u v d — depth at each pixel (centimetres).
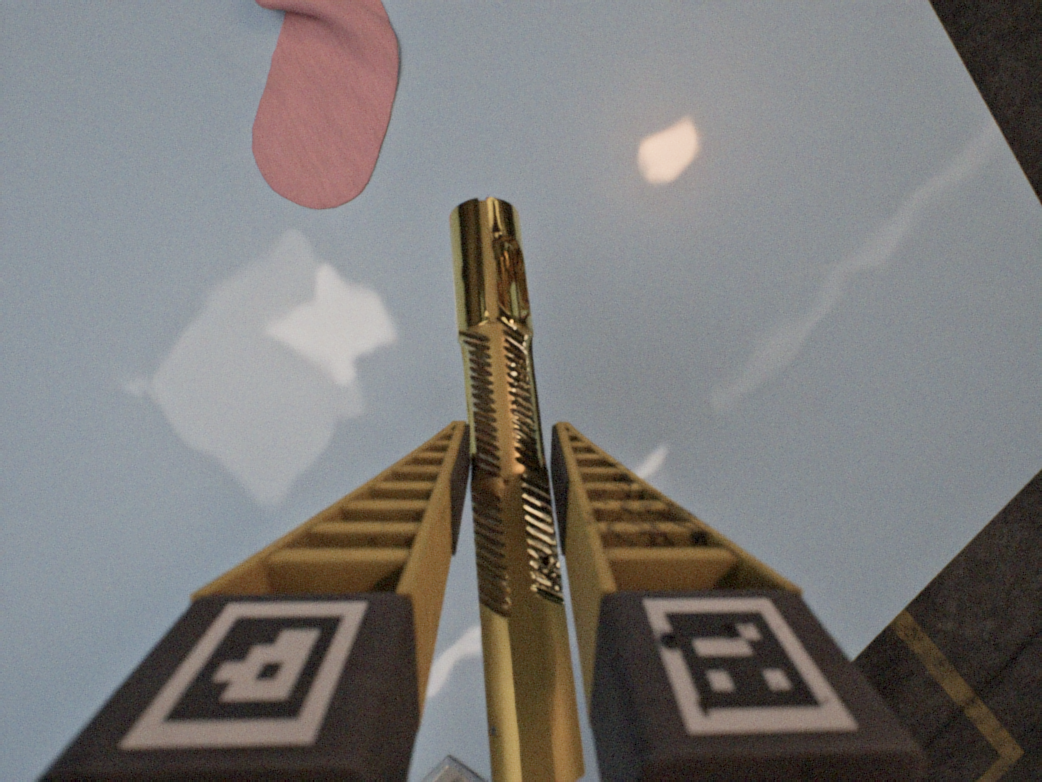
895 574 51.5
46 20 31.7
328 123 35.4
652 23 38.6
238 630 5.7
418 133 36.8
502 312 14.0
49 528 36.3
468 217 15.0
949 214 46.1
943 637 160.2
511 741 10.6
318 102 35.0
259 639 5.6
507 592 11.5
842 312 45.6
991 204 46.8
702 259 42.3
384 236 37.4
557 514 11.7
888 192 44.6
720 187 41.6
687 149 40.6
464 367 14.9
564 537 10.7
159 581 38.3
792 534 48.4
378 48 34.2
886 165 44.1
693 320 43.0
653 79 39.3
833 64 41.8
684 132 40.4
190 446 37.2
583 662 7.9
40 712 38.1
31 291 33.8
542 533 12.1
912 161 44.6
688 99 40.0
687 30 39.2
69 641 37.7
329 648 5.5
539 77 37.7
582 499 9.2
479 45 36.6
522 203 38.9
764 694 5.1
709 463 45.5
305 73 34.6
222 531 38.5
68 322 34.5
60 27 31.9
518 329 14.2
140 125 33.5
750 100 41.0
